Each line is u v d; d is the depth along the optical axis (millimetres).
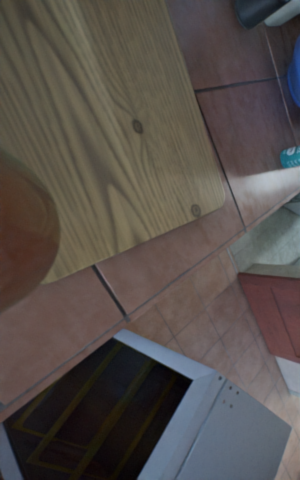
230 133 325
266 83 377
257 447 655
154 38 230
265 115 375
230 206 324
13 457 678
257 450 655
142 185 221
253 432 645
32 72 169
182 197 249
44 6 173
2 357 173
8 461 676
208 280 1842
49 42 175
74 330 203
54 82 177
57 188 178
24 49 166
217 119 310
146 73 224
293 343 2066
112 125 204
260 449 663
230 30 326
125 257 232
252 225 355
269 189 380
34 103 169
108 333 222
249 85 350
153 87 229
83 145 190
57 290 196
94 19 195
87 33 192
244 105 343
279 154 398
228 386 586
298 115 437
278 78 400
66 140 182
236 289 2040
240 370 2065
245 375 2106
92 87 194
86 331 209
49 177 175
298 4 345
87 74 192
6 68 160
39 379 187
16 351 179
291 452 2566
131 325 1451
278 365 2424
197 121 262
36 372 186
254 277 1922
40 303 188
